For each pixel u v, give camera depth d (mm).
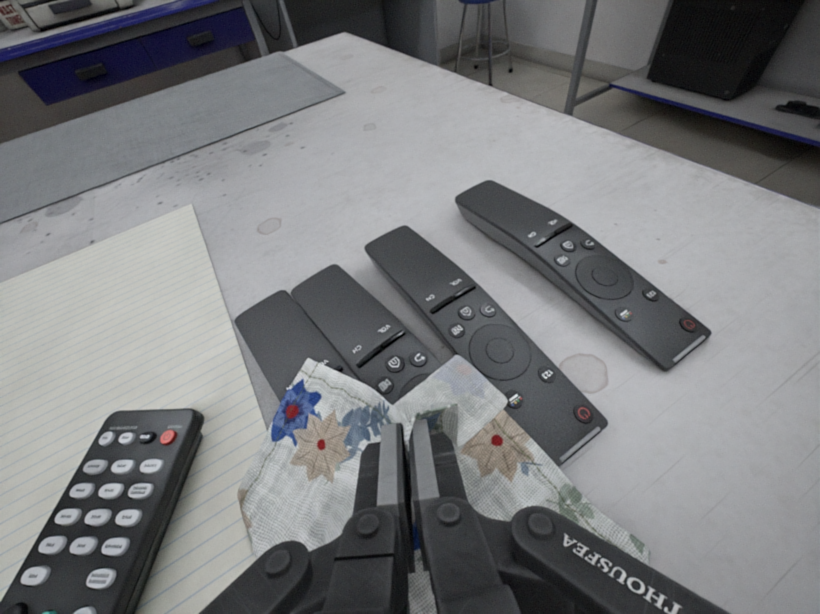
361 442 144
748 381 164
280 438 161
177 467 154
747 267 204
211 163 391
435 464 102
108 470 156
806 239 210
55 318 260
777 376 163
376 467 104
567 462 153
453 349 179
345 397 157
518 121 352
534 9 2216
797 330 176
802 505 133
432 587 79
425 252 221
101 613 123
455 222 267
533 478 144
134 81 1845
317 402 162
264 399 194
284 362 181
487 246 245
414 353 176
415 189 302
